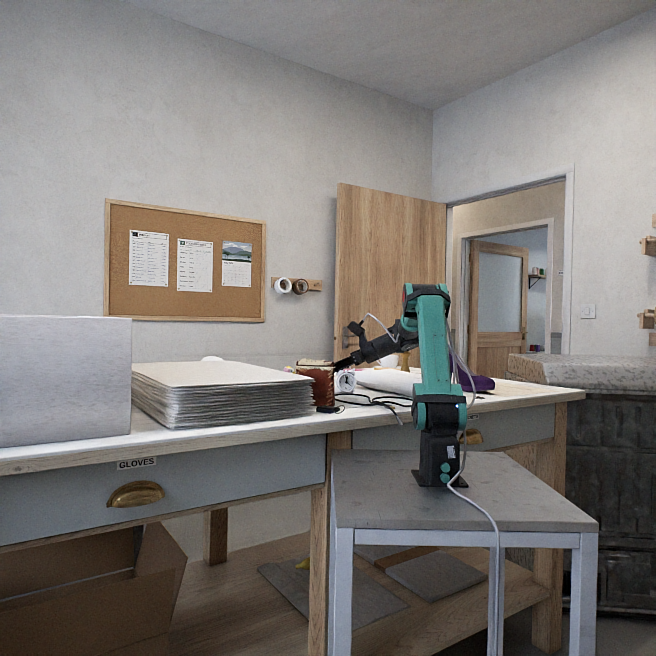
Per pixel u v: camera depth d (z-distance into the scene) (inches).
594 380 74.25
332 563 44.16
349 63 127.18
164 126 109.31
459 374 63.59
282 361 126.82
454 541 29.52
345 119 136.16
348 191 129.23
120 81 104.12
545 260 252.04
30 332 33.06
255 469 41.55
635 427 73.65
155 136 108.29
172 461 37.68
